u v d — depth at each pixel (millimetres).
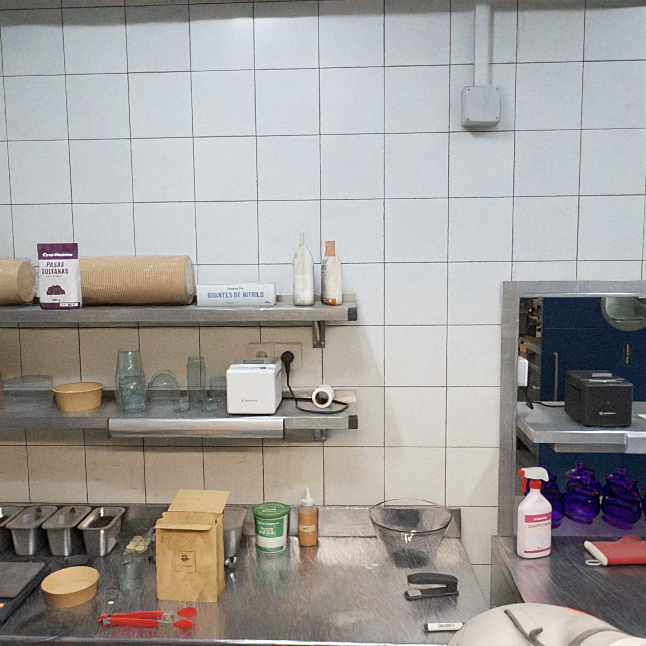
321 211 2024
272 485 2131
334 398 2051
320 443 2107
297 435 2108
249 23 1972
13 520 2030
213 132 2013
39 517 2059
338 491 2122
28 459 2162
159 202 2046
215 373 2098
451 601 1720
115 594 1775
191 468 2138
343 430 2099
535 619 807
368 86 1975
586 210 1985
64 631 1603
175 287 1895
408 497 2113
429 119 1977
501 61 1949
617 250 1994
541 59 1942
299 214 2029
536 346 5304
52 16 1998
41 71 2018
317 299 2042
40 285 1846
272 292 1895
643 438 1824
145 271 1898
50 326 2107
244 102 1998
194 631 1597
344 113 1988
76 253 1844
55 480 2165
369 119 1986
